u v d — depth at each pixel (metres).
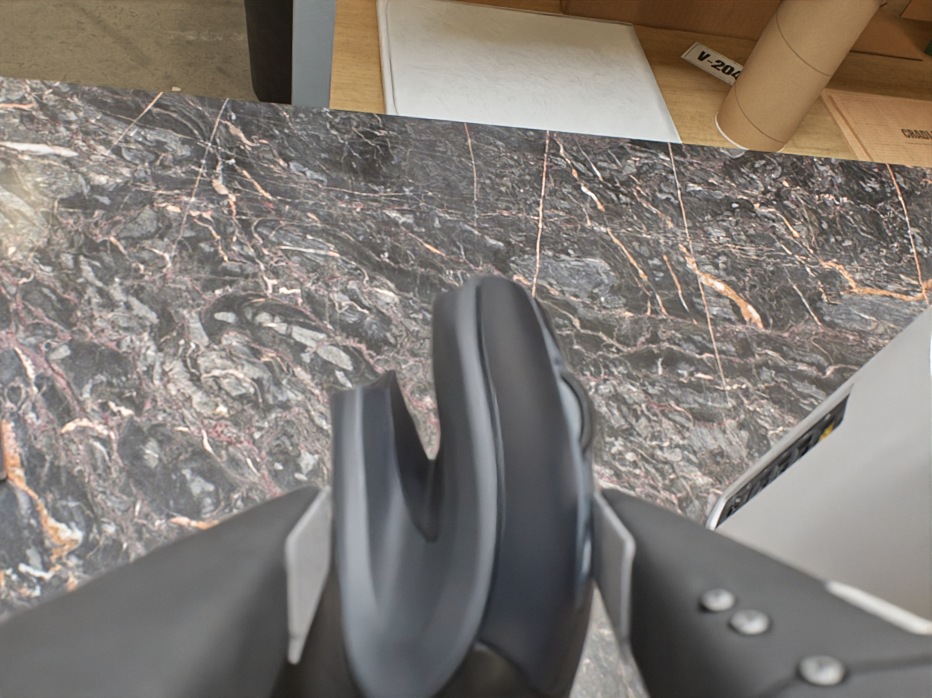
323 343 0.426
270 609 0.106
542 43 0.823
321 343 0.426
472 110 0.729
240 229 0.464
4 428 0.362
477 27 0.817
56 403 0.375
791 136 0.845
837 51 0.715
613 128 0.756
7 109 0.486
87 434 0.369
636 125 0.767
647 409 0.443
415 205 0.506
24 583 0.324
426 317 0.451
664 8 0.908
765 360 0.484
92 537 0.341
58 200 0.450
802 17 0.702
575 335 0.466
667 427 0.438
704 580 0.097
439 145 0.547
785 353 0.491
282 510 0.129
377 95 0.746
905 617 0.086
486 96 0.747
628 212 0.543
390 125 0.549
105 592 0.092
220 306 0.428
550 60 0.806
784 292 0.525
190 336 0.412
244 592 0.098
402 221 0.495
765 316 0.508
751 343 0.490
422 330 0.445
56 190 0.454
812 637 0.080
